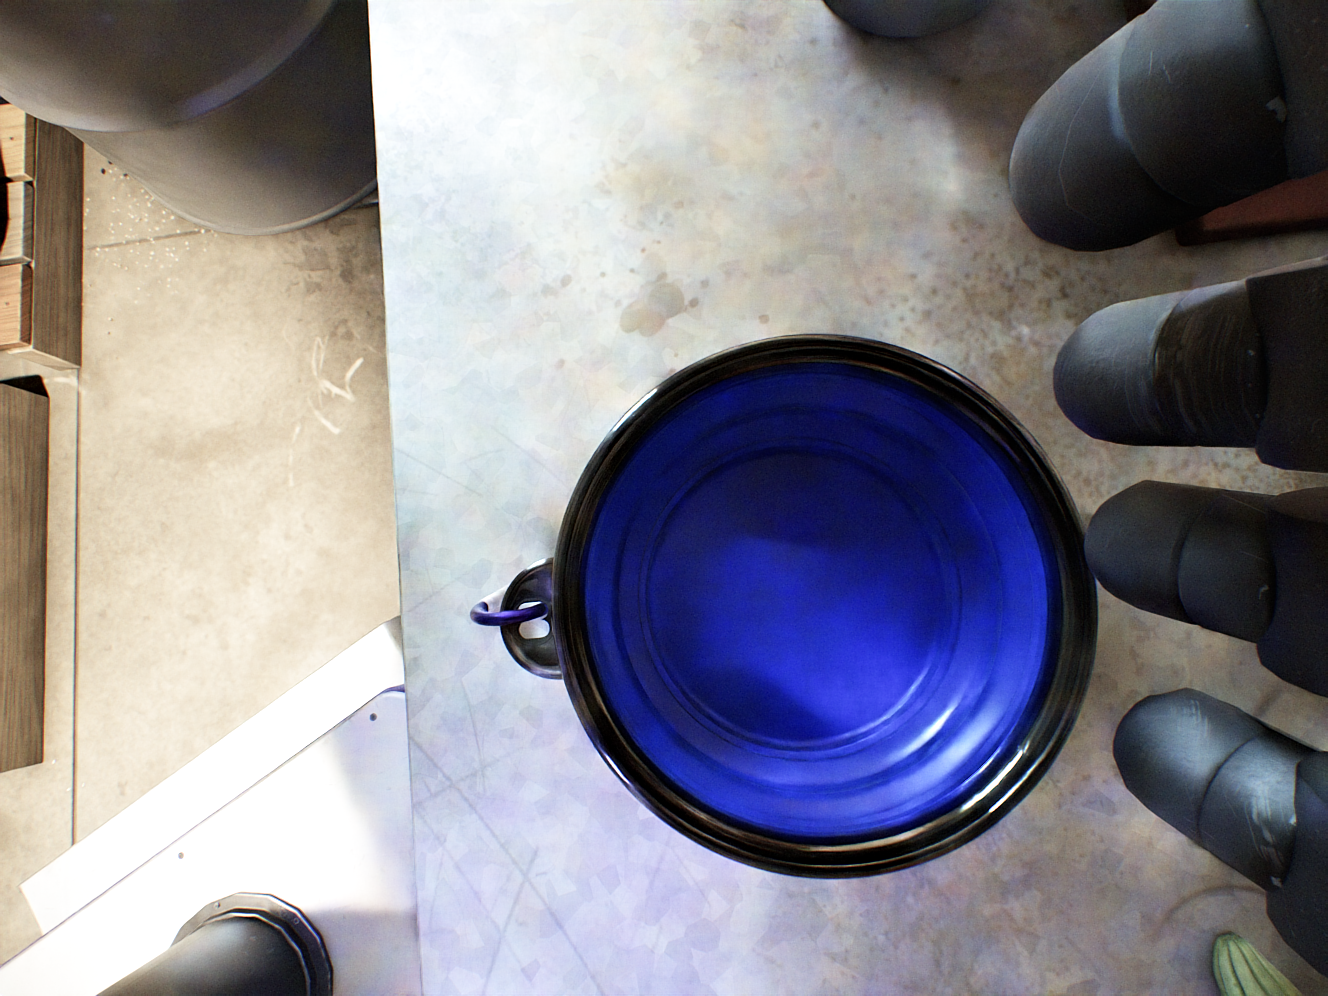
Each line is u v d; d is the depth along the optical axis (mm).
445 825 213
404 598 224
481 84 246
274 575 1119
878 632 207
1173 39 62
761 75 238
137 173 1070
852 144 232
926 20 227
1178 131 63
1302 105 55
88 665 1125
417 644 221
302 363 1164
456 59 248
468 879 211
